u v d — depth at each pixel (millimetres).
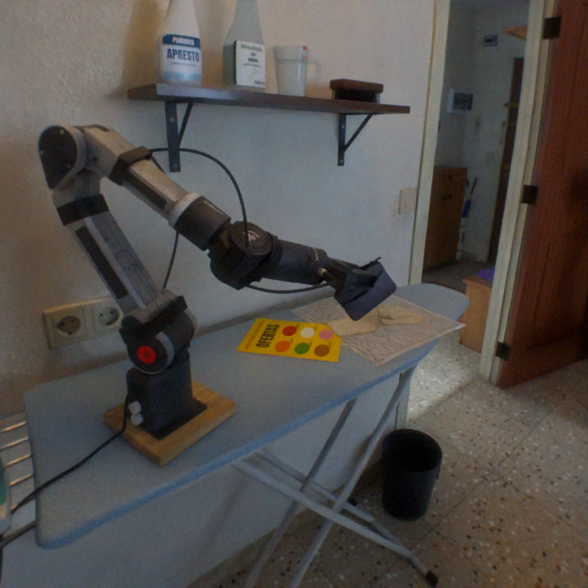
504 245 2033
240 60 747
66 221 537
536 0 1725
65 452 548
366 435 1494
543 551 1301
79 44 670
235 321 1004
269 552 1014
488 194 4147
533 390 2150
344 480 1474
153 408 561
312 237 1102
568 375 2283
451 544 1307
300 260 555
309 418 654
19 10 611
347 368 773
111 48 703
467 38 3923
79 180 528
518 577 1227
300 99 786
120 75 723
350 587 1174
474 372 2314
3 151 638
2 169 643
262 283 1030
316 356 807
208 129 849
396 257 1364
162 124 790
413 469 1531
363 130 1131
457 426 1880
